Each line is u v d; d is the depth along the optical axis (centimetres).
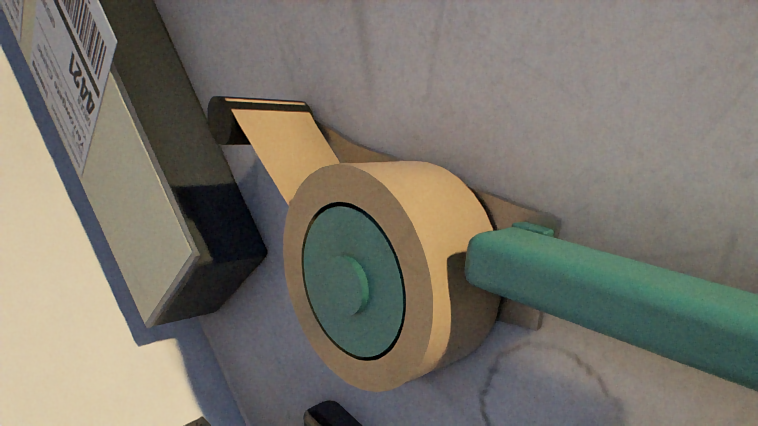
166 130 37.2
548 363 25.9
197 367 51.0
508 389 28.0
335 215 24.7
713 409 21.2
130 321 48.5
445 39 24.4
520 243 20.3
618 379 23.6
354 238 24.3
